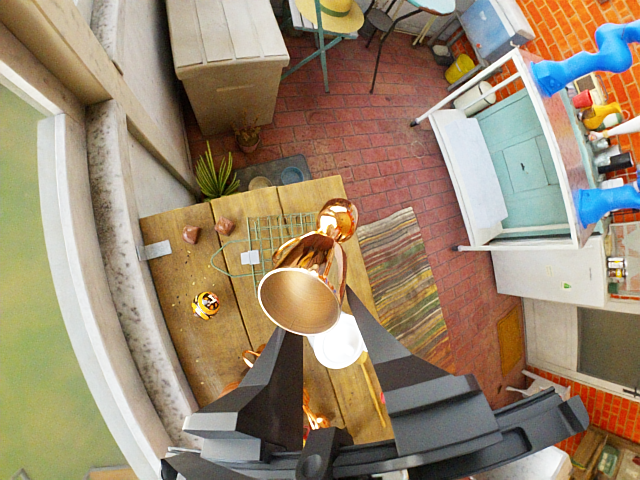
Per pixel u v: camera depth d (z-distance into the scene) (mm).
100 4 290
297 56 1331
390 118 1514
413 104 1605
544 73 751
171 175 687
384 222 1401
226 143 1150
